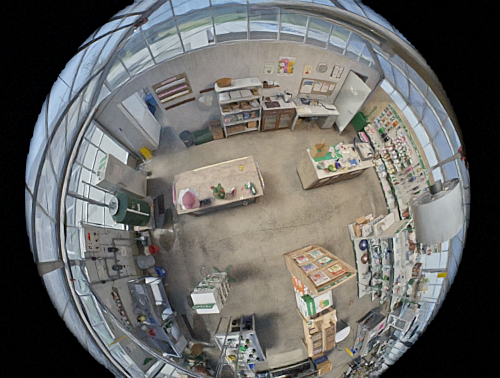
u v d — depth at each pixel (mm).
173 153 3415
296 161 3269
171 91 1942
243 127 3390
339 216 2891
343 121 3009
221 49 1454
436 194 195
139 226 2601
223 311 2386
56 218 546
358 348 1468
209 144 3442
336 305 2282
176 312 2327
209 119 3133
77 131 992
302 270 1845
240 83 2108
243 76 2149
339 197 3012
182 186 2348
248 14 801
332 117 3025
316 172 2292
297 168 3087
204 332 2185
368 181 3111
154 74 1465
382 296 1452
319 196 3031
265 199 3039
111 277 1407
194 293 1367
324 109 2895
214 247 2790
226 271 2612
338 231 2800
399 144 1994
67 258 465
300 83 2447
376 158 3018
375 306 2040
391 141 2267
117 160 2043
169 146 3487
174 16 510
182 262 2696
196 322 2271
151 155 3318
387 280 1500
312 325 1630
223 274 2151
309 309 1763
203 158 3336
